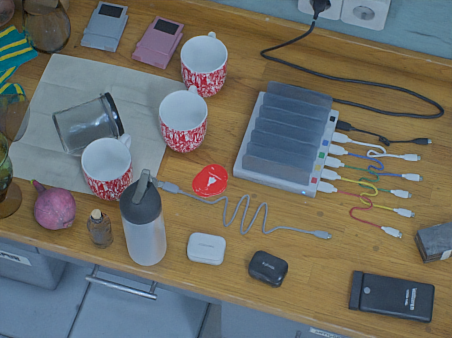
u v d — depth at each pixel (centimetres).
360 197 175.0
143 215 153.1
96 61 190.1
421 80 188.4
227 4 190.7
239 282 168.1
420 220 174.0
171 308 245.2
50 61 190.0
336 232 172.8
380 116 184.4
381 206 174.8
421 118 184.2
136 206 152.0
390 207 175.2
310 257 170.4
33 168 178.5
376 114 184.6
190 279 168.3
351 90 187.2
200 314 244.5
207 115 174.9
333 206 175.2
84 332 242.1
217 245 168.1
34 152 180.0
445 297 167.0
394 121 183.9
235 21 191.8
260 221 173.7
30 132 182.2
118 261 169.9
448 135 182.5
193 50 184.6
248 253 170.7
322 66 189.9
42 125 183.0
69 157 179.6
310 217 174.2
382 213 174.6
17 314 244.2
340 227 173.2
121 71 188.9
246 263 169.8
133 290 177.5
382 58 188.1
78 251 170.7
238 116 184.3
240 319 178.3
